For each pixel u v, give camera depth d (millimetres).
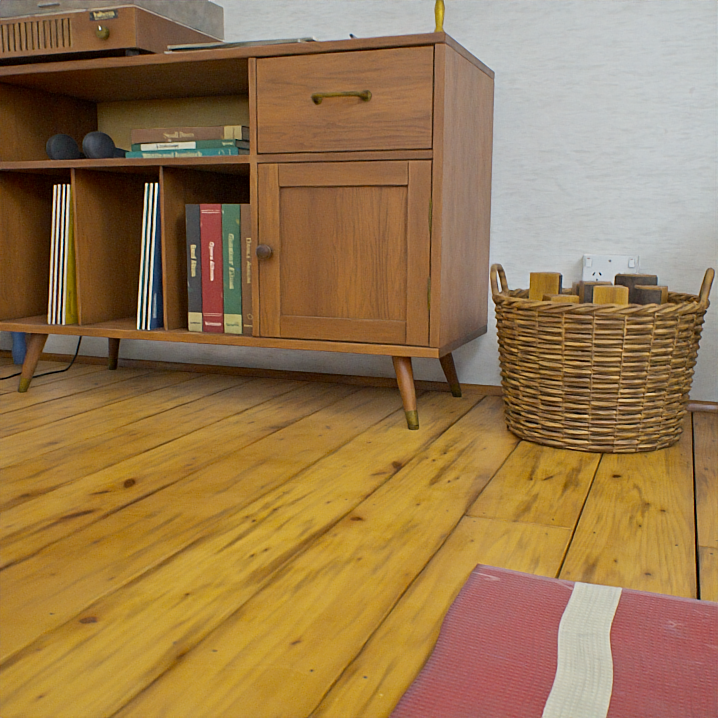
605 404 1448
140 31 1698
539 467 1395
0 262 1963
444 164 1529
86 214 1892
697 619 836
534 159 1888
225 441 1552
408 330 1591
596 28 1802
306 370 2170
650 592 897
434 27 1926
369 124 1561
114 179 1976
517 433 1572
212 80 1890
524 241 1922
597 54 1809
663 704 694
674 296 1659
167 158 1725
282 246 1669
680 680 731
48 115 2080
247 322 1752
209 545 1050
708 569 983
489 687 711
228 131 1770
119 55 1776
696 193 1778
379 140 1558
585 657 769
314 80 1587
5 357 2500
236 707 698
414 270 1570
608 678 733
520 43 1863
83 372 2267
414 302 1579
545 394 1499
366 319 1625
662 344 1441
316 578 954
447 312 1612
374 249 1601
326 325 1651
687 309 1430
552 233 1897
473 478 1334
